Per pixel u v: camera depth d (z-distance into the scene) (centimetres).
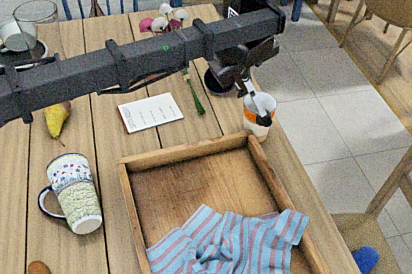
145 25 115.9
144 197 85.8
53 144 97.1
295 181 91.3
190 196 86.3
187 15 118.8
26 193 87.2
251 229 78.8
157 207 84.2
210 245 75.5
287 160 95.5
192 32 55.7
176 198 85.9
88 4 273.5
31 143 97.2
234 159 93.8
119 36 130.2
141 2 280.1
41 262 75.1
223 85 76.7
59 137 98.8
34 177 90.1
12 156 94.2
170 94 109.9
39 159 93.8
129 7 280.7
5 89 45.9
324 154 197.6
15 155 94.4
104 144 97.6
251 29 58.7
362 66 249.3
